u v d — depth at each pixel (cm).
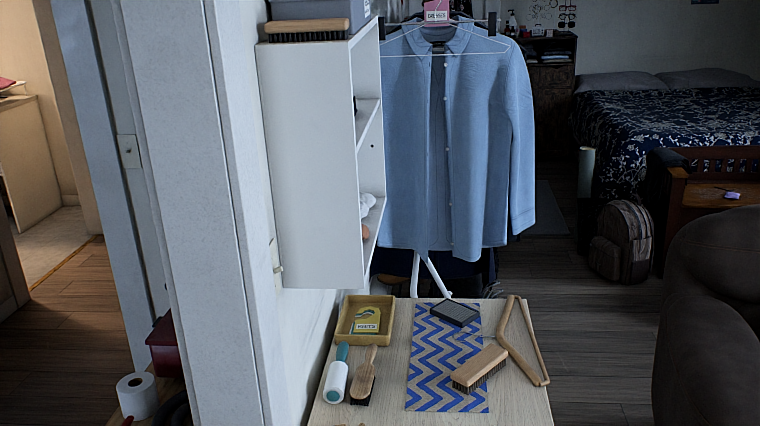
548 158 554.4
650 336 304.3
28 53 469.0
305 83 114.5
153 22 91.1
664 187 357.8
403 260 279.8
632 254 341.2
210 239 103.6
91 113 202.8
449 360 163.4
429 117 201.0
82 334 331.1
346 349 165.2
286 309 134.3
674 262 227.1
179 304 109.0
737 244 208.9
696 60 556.4
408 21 188.3
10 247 352.8
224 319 109.2
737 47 548.9
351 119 116.1
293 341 140.0
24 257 424.0
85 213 448.7
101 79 198.6
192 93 94.5
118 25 92.3
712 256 212.9
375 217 160.0
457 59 188.3
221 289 107.0
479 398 149.1
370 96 163.2
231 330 109.9
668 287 229.7
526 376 156.4
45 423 267.4
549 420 141.5
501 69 188.0
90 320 343.9
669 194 337.8
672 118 434.7
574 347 299.1
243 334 110.0
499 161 200.7
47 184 493.2
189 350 112.5
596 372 280.9
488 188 205.4
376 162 169.8
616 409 258.1
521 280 361.4
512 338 171.8
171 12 90.3
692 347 186.2
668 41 552.8
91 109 202.3
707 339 187.8
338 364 156.5
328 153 119.1
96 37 195.1
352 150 118.4
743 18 539.7
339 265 127.9
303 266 128.8
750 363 176.3
